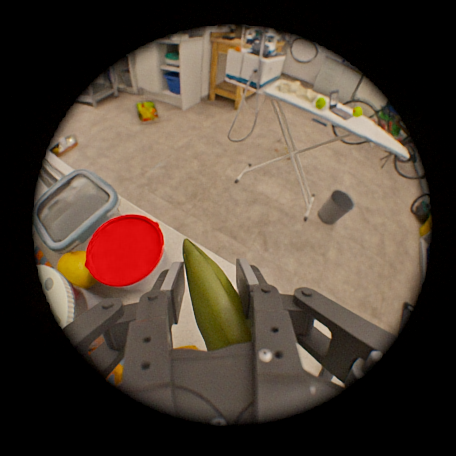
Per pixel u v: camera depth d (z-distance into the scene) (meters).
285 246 1.461
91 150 1.733
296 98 1.005
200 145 1.997
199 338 0.297
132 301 0.310
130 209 0.411
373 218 1.811
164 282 0.090
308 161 2.151
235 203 1.623
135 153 1.787
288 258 1.407
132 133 1.964
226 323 0.094
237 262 0.118
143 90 2.463
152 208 1.465
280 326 0.053
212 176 1.761
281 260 1.388
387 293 1.359
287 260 1.396
